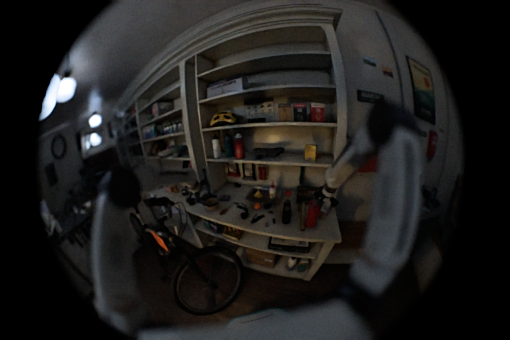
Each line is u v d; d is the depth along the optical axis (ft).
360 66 1.885
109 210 0.449
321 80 2.516
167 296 2.192
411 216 0.252
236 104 3.602
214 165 4.012
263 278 3.282
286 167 3.766
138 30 1.541
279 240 2.895
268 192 3.877
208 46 2.312
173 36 2.993
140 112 4.547
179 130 3.748
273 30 1.828
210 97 2.884
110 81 3.508
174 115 4.310
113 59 2.082
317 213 2.188
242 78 2.609
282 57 2.076
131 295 0.247
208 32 1.923
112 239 0.378
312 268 2.552
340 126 2.088
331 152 3.076
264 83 3.088
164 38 2.864
